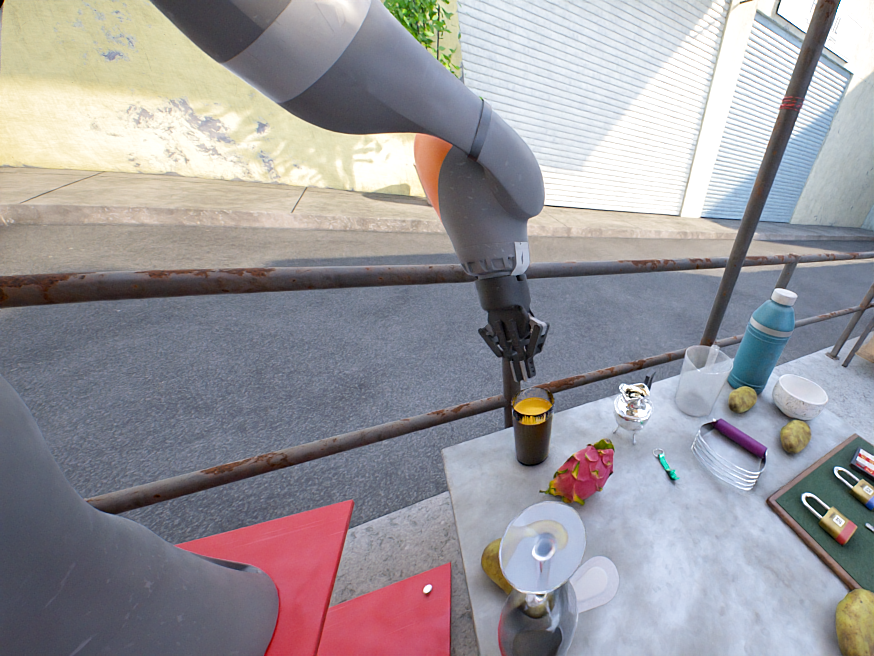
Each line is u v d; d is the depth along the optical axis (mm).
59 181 2377
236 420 1164
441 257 2761
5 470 194
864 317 3368
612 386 1675
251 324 1612
